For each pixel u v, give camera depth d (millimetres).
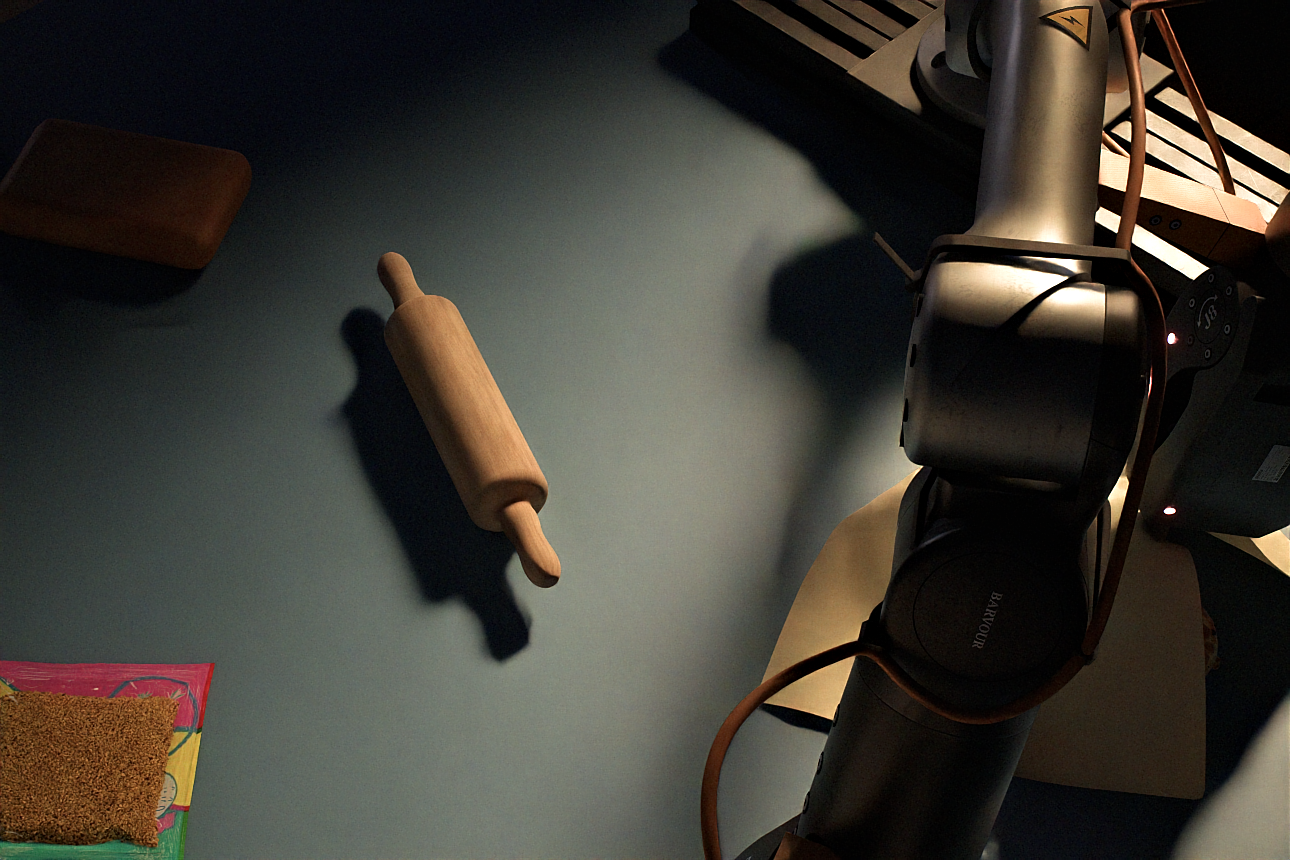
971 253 744
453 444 1150
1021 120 781
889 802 792
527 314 1257
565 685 1097
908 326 1251
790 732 1080
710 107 1368
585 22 1420
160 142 1303
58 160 1293
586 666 1104
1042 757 1064
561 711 1088
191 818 1049
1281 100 2472
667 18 1422
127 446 1195
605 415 1209
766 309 1260
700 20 1400
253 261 1283
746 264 1282
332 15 1424
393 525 1161
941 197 1318
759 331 1249
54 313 1257
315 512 1166
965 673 758
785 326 1251
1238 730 1081
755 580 1138
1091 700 1053
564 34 1412
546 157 1340
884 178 1328
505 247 1291
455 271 1278
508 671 1102
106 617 1123
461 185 1324
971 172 1308
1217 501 985
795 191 1321
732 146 1346
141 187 1278
